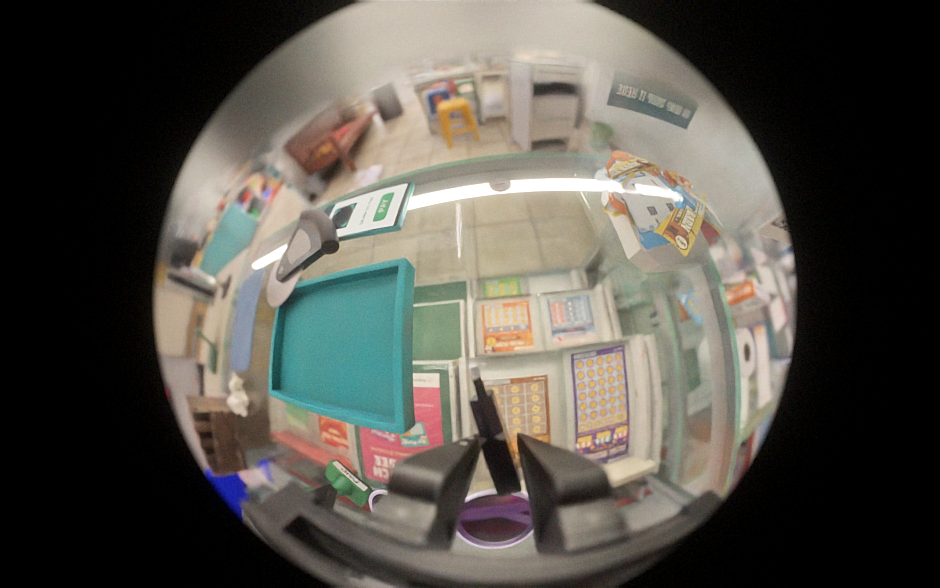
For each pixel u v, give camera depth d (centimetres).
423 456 6.3
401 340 12.9
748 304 12.7
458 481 7.3
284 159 127.6
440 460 6.1
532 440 8.7
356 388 13.5
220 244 140.9
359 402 13.1
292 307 17.6
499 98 161.5
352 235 18.6
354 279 16.5
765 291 9.4
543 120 102.8
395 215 18.2
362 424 11.2
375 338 14.6
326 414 11.7
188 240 11.7
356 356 14.4
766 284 15.2
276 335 15.5
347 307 16.0
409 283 15.2
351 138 168.8
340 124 198.7
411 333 14.6
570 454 6.0
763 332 13.3
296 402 12.4
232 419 13.0
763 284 15.6
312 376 14.4
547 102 89.9
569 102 89.2
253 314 19.8
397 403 11.5
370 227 18.3
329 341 15.3
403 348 13.0
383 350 14.2
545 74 68.8
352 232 18.7
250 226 197.9
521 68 72.2
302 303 17.4
